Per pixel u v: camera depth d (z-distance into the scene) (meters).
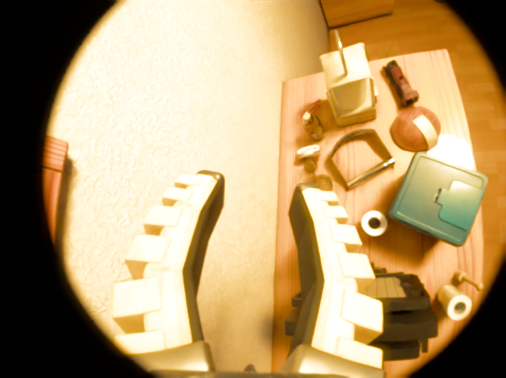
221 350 0.308
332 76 0.357
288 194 0.524
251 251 0.414
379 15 1.453
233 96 0.390
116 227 0.192
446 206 0.282
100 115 0.182
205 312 0.289
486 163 1.005
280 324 0.460
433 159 0.304
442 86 0.425
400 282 0.289
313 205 0.091
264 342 0.431
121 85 0.201
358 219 0.444
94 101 0.176
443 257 0.361
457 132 0.395
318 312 0.053
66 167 0.153
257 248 0.436
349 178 0.471
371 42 1.452
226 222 0.351
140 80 0.222
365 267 0.066
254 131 0.454
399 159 0.435
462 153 0.384
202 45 0.317
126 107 0.207
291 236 0.497
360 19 1.510
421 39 1.297
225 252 0.343
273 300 0.485
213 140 0.334
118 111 0.199
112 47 0.189
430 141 0.389
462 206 0.272
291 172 0.534
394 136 0.439
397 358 0.208
